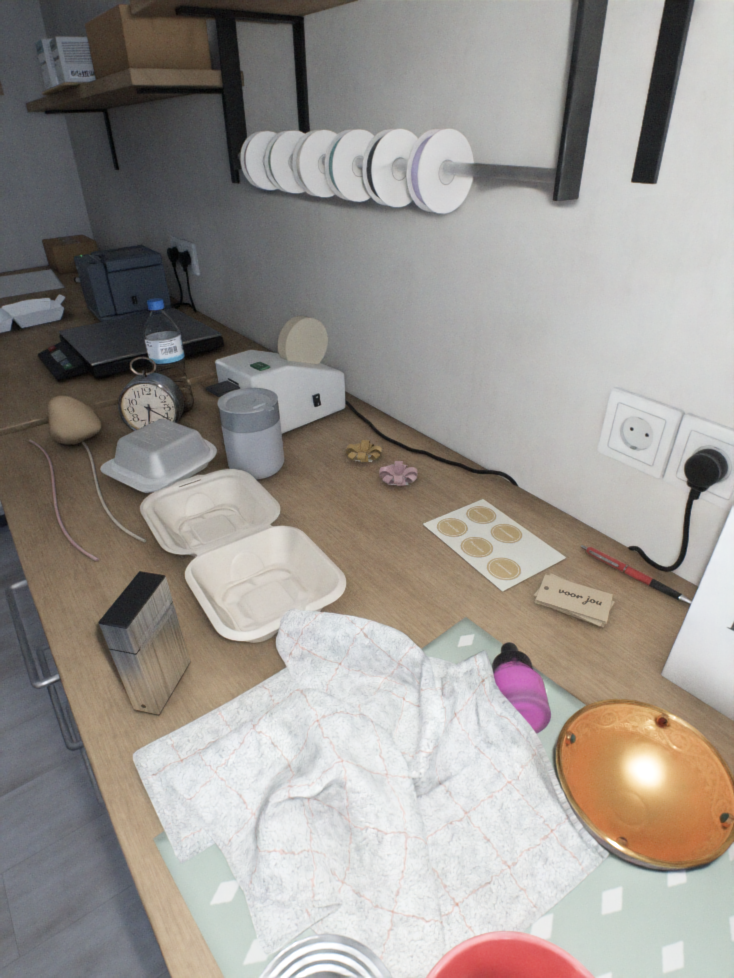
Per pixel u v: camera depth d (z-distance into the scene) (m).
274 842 0.368
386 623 0.591
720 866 0.386
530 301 0.685
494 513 0.750
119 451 0.808
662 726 0.422
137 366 1.197
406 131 0.595
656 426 0.599
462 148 0.558
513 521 0.735
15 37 1.867
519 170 0.488
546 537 0.709
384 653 0.491
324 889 0.366
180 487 0.752
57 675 0.625
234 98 0.829
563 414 0.704
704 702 0.501
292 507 0.771
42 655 0.805
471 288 0.755
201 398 1.081
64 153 2.110
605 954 0.345
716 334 0.526
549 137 0.590
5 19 1.829
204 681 0.530
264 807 0.379
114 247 2.090
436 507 0.767
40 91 1.979
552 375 0.697
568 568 0.659
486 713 0.450
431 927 0.342
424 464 0.863
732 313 0.508
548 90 0.572
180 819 0.414
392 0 0.688
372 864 0.365
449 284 0.784
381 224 0.854
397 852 0.362
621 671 0.533
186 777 0.429
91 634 0.580
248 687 0.525
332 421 0.990
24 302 1.580
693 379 0.558
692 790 0.402
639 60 0.494
